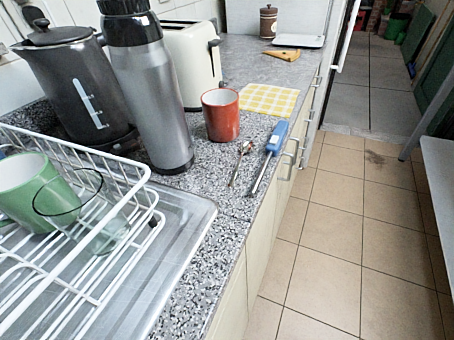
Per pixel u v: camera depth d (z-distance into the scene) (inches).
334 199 59.06
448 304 40.93
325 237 51.42
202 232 13.68
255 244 23.48
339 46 62.37
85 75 16.53
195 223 14.22
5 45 19.10
